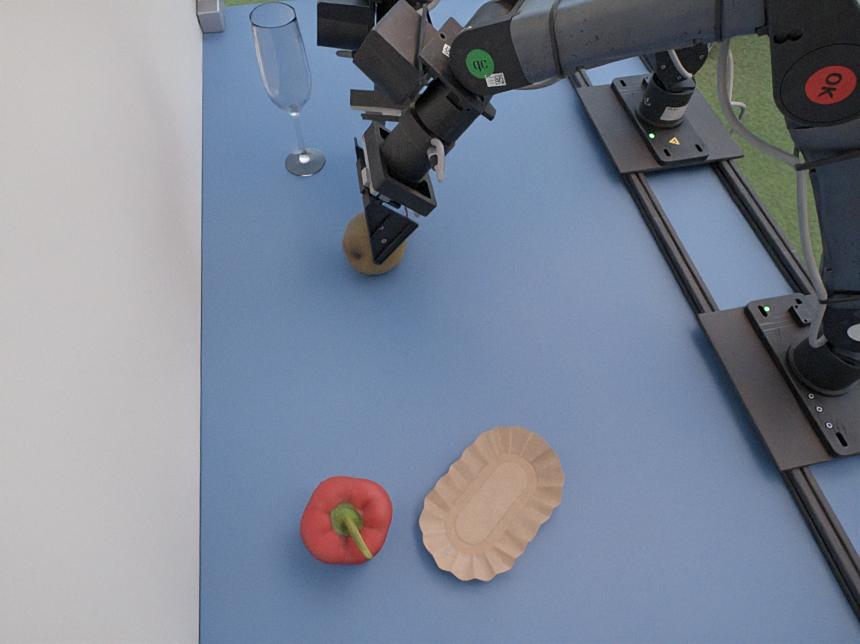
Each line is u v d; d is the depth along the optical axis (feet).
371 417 1.988
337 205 2.513
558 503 1.787
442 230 2.443
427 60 1.608
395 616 1.663
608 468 1.902
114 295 1.446
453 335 2.168
